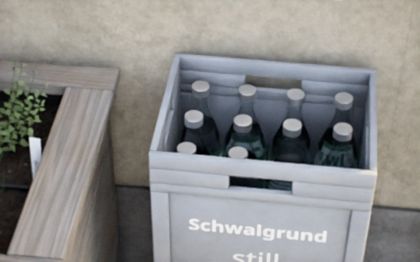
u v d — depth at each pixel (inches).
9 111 65.30
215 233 64.37
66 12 68.53
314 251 64.30
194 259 66.38
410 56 67.74
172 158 60.05
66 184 60.33
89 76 68.51
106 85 67.75
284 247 64.42
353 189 59.83
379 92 70.19
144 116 74.22
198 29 68.25
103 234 73.51
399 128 72.18
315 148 71.75
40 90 68.27
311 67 66.89
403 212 77.32
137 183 79.14
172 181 61.38
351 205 60.76
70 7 68.21
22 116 65.81
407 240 79.39
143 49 69.96
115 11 68.01
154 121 74.45
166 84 71.89
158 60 70.48
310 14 66.38
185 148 62.14
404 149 73.49
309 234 63.26
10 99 67.34
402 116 71.39
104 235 74.06
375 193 76.92
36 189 59.99
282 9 66.36
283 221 62.79
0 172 65.16
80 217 64.47
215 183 61.01
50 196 59.54
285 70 67.32
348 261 64.23
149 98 72.97
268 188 66.94
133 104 73.54
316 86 67.90
